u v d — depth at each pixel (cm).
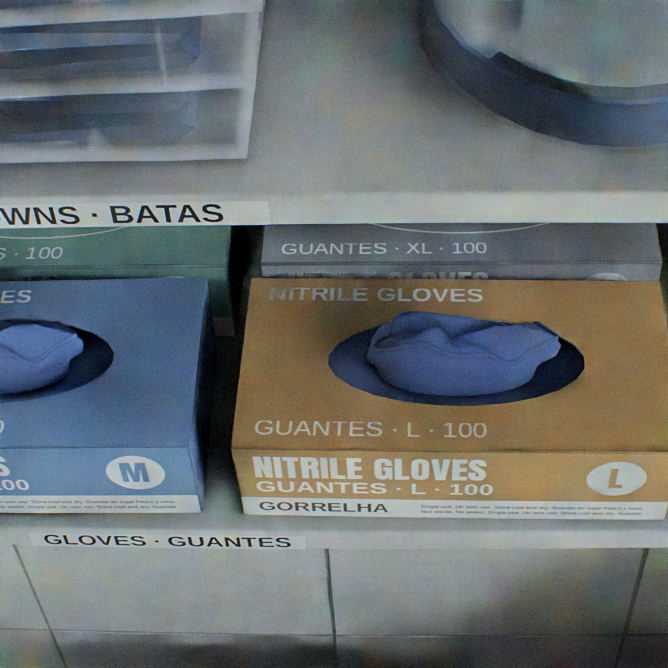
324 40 65.6
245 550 130.8
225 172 59.7
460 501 77.1
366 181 58.9
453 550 129.6
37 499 78.8
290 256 83.5
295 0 67.9
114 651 147.6
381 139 60.7
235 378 85.9
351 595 136.5
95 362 80.1
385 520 78.6
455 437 74.1
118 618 141.9
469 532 77.9
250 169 59.8
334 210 59.1
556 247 83.0
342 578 134.1
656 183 58.1
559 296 80.4
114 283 82.7
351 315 80.2
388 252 83.3
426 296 80.9
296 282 82.1
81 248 84.7
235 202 58.8
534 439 73.8
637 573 131.9
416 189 58.5
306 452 74.3
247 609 139.4
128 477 76.9
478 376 76.1
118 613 141.1
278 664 148.3
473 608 137.8
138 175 59.9
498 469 74.6
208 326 83.4
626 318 79.1
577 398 75.5
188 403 76.5
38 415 76.4
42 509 79.5
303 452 74.3
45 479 77.2
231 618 140.9
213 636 144.0
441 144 60.3
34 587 137.8
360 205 58.8
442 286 81.4
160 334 79.9
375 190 58.6
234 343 87.8
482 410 75.2
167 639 144.9
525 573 132.4
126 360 78.7
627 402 75.1
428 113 61.7
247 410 76.0
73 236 85.5
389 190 58.5
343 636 143.0
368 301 80.8
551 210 58.6
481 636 142.2
